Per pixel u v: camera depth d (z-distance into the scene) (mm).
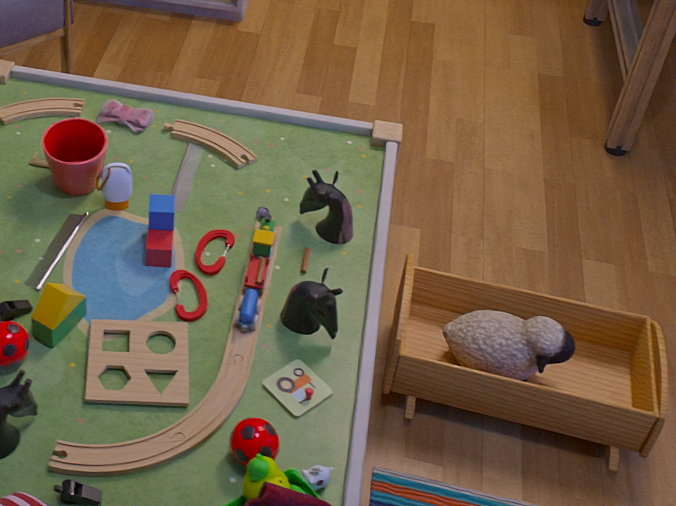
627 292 2147
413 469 1843
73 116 1925
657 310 2108
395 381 1890
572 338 1836
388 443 1885
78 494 1306
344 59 2816
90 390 1431
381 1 3037
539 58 2795
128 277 1608
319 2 3042
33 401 1373
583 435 1814
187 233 1679
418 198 2384
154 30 2952
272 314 1542
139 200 1743
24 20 2359
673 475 1819
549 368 1927
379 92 2698
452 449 1872
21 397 1342
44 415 1415
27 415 1383
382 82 2731
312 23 2957
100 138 1742
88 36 2938
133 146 1853
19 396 1342
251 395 1431
